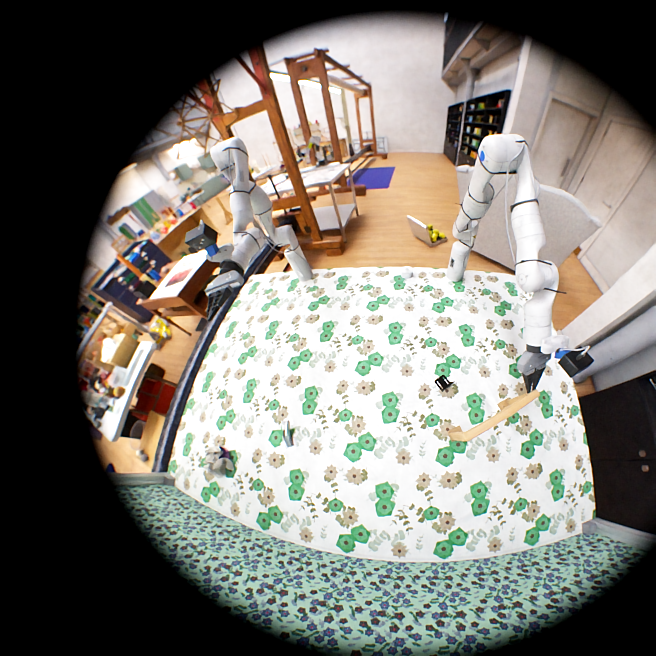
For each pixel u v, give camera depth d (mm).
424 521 445
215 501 418
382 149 6581
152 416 748
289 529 411
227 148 304
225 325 836
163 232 1867
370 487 502
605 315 984
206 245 303
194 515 319
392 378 692
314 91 4172
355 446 569
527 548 365
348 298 898
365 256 2221
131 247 1492
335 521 440
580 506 406
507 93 1515
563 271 2142
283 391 661
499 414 441
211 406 610
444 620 169
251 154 5966
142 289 926
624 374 1015
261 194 507
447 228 2581
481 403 636
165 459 563
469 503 467
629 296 783
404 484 507
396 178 4082
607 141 1225
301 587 223
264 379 685
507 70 1561
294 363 724
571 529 370
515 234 356
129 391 588
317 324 822
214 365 712
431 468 531
